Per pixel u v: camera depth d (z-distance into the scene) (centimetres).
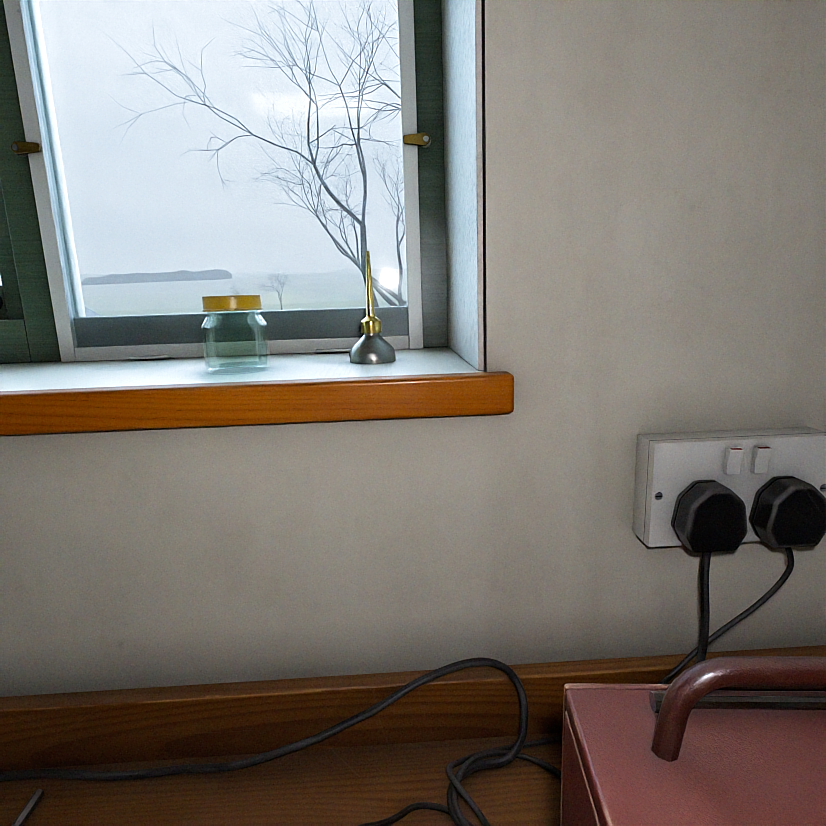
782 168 43.7
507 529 48.7
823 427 48.3
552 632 51.0
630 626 51.3
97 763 47.0
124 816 42.2
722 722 23.2
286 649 50.0
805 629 52.3
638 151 42.9
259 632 49.5
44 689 49.5
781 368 47.0
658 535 46.0
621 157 42.9
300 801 43.0
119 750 46.9
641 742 22.3
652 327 45.7
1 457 45.1
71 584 47.7
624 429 47.4
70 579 47.6
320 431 46.1
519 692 46.6
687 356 46.4
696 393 47.1
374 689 46.9
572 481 48.1
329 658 50.4
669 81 42.0
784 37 41.8
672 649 52.0
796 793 19.9
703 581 45.4
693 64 41.8
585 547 49.4
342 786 44.1
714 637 47.5
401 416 44.0
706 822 18.9
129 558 47.5
